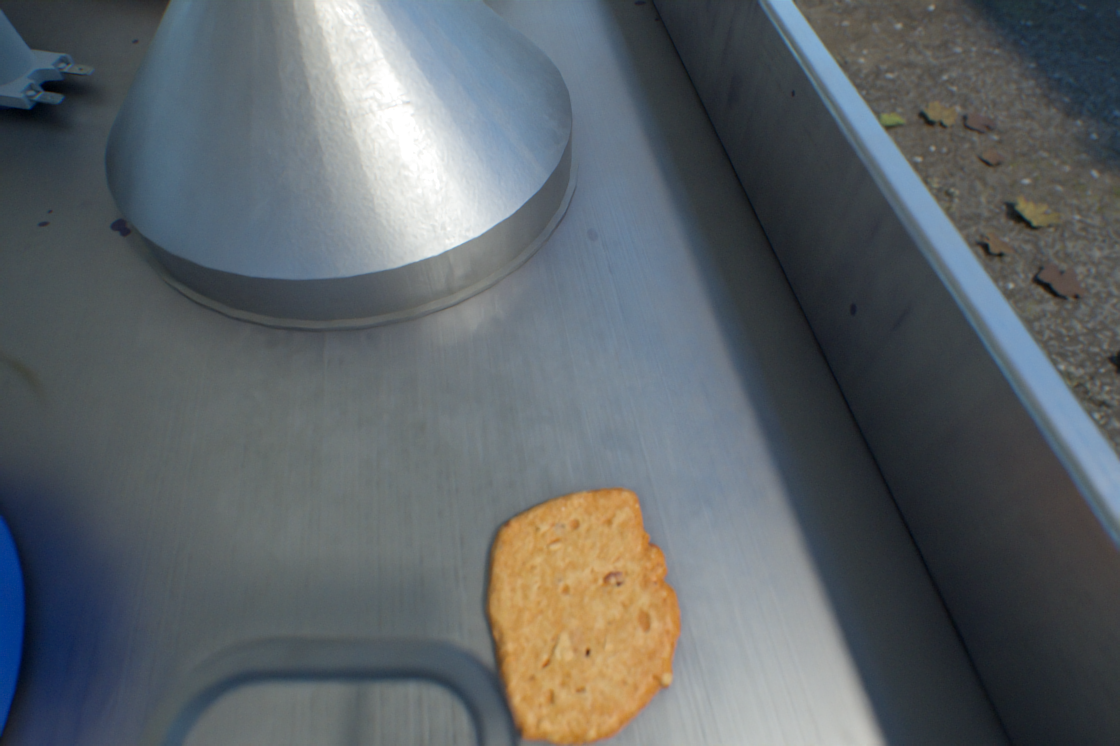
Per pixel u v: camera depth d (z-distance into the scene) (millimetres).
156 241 197
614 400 195
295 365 200
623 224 237
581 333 209
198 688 84
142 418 189
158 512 173
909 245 155
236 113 180
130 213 202
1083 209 1519
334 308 202
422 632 157
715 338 209
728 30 239
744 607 162
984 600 147
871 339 176
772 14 206
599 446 186
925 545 166
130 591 162
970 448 144
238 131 181
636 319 212
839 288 189
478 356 203
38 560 165
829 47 1886
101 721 146
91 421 188
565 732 142
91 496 175
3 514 172
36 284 216
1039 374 129
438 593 163
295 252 188
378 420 190
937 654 157
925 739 147
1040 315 1338
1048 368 130
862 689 152
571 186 245
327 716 147
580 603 156
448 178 195
